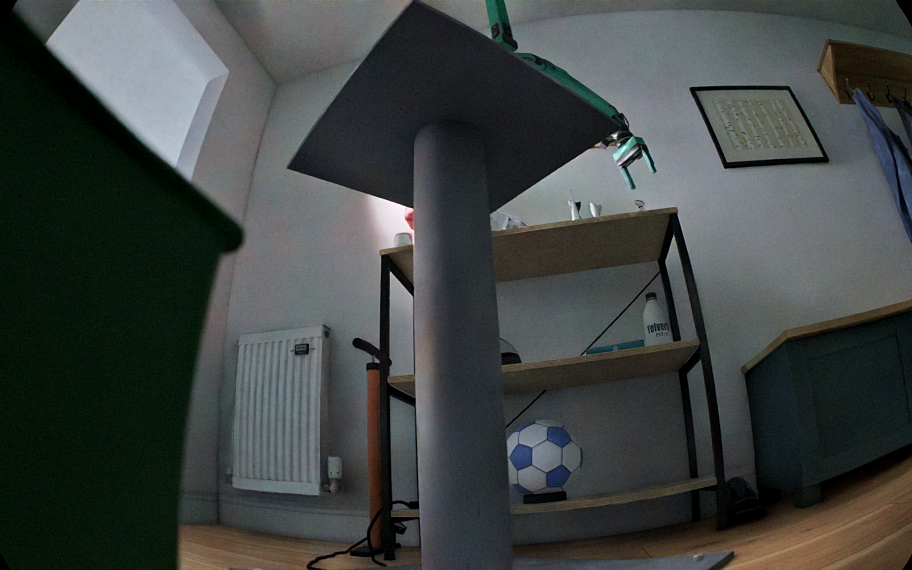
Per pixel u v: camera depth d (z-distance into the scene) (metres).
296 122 2.265
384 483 1.161
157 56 2.048
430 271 0.825
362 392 1.629
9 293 0.104
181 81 2.275
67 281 0.133
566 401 1.453
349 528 1.434
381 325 1.333
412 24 0.714
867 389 0.853
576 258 1.489
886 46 1.596
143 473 0.159
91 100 0.132
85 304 0.142
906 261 1.235
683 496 1.226
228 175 1.998
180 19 1.621
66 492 0.115
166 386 0.184
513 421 1.445
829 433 0.855
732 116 1.673
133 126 2.518
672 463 1.291
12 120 0.098
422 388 0.764
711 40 1.863
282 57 2.271
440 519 0.663
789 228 1.449
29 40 0.092
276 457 1.509
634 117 1.786
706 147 1.657
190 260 0.208
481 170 0.935
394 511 1.126
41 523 0.097
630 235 1.359
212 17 1.817
